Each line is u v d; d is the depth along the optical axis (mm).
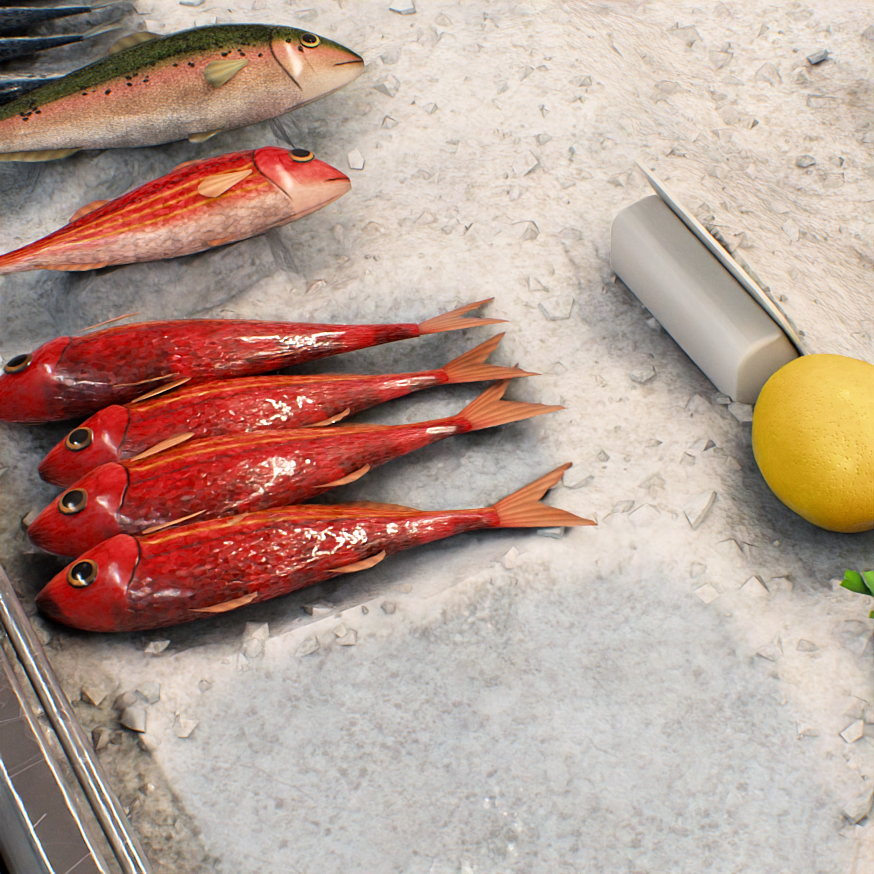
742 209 1076
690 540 954
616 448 988
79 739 857
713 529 957
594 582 948
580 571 951
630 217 1022
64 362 984
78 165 1086
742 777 890
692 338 1002
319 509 951
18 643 885
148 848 882
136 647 935
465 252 1055
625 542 958
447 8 1164
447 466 989
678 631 932
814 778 888
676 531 957
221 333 996
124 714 914
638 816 882
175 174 1036
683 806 884
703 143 1126
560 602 943
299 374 1024
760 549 953
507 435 997
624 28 1177
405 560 960
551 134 1105
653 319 1028
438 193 1086
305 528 940
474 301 1040
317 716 916
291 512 947
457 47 1141
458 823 884
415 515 956
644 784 890
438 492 981
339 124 1117
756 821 878
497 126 1110
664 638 931
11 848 939
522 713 912
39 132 1075
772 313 966
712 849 872
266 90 1075
